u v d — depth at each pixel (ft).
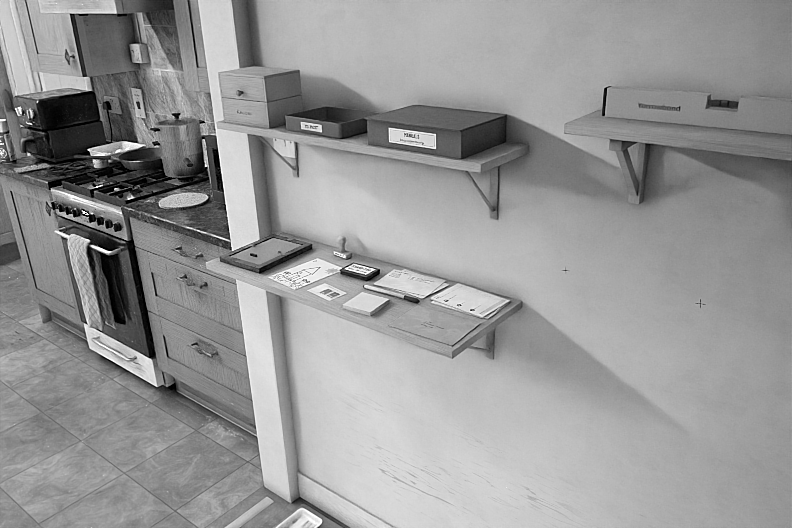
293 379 7.413
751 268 4.002
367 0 5.131
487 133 4.526
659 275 4.376
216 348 8.664
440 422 6.143
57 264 11.070
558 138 4.511
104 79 11.918
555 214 4.710
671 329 4.444
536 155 4.655
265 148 6.445
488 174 4.952
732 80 3.743
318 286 5.486
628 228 4.405
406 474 6.701
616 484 5.129
